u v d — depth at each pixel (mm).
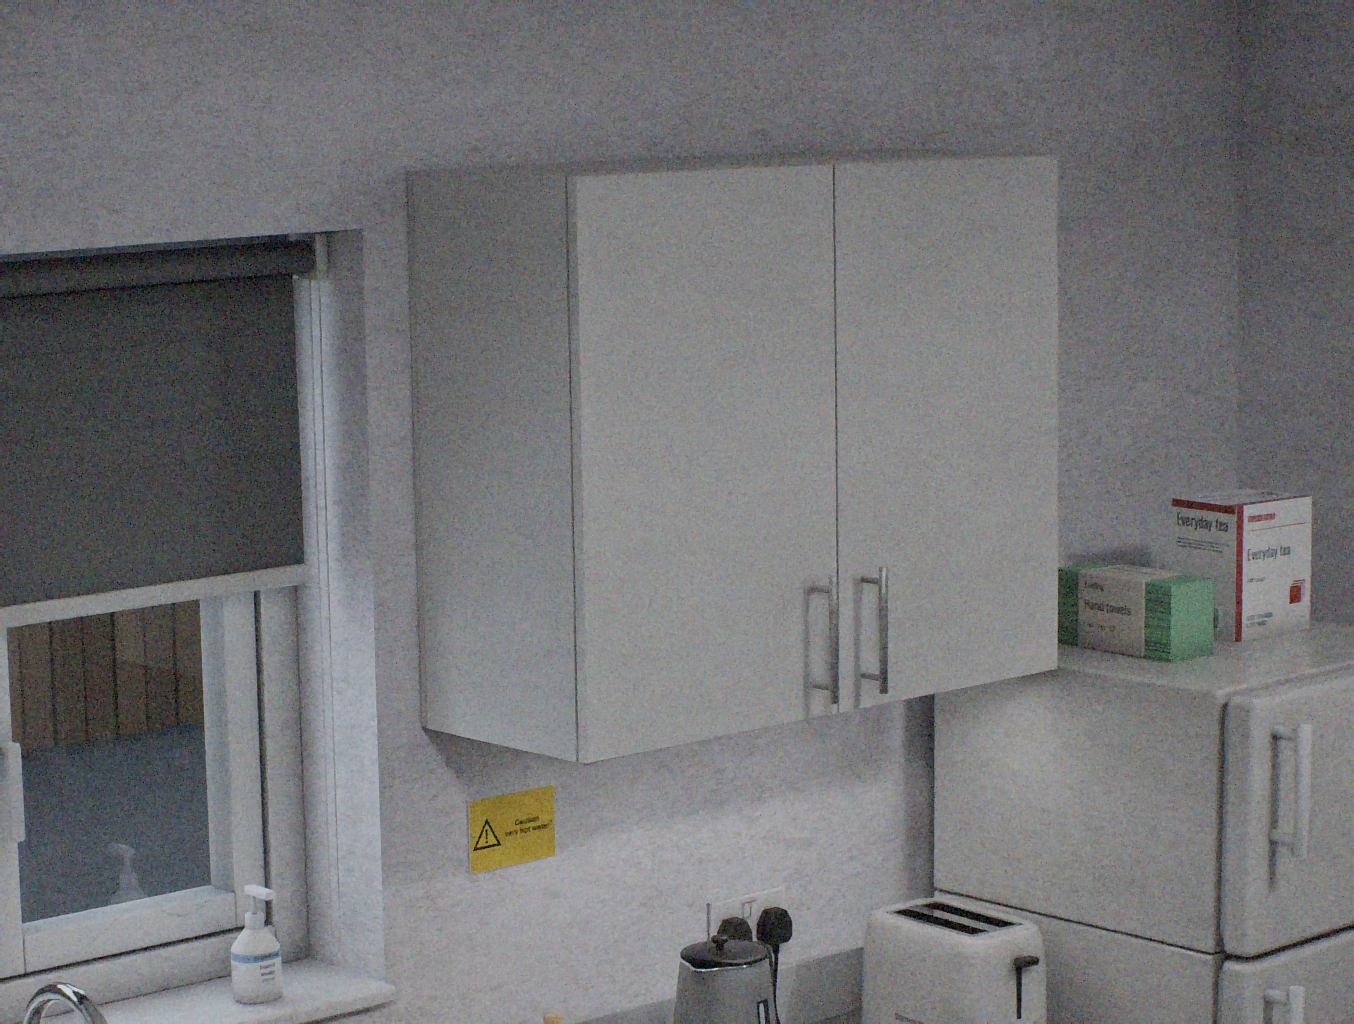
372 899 4419
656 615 4200
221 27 4063
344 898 4468
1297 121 5253
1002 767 4860
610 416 4109
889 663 4484
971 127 4940
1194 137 5278
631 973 4709
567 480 4111
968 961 4632
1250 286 5374
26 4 3881
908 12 4825
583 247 4047
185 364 4217
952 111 4909
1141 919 4692
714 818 4775
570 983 4636
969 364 4513
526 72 4381
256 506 4311
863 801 4969
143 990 4375
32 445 4083
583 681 4142
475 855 4491
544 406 4126
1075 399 5165
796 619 4360
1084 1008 4797
